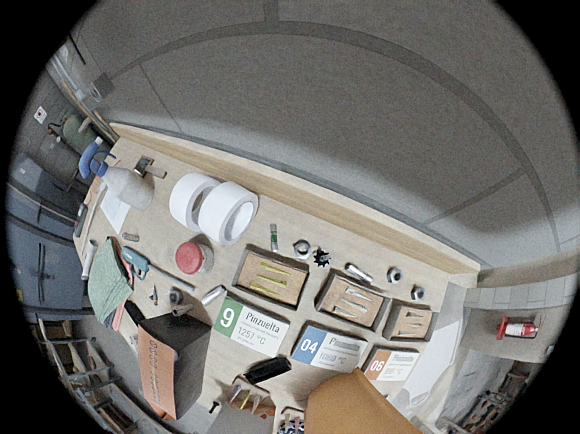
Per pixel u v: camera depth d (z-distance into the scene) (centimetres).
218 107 18.2
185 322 22.4
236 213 32.1
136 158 40.3
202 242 31.8
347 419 10.3
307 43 8.0
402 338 24.2
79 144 64.4
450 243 22.5
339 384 19.1
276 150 23.1
